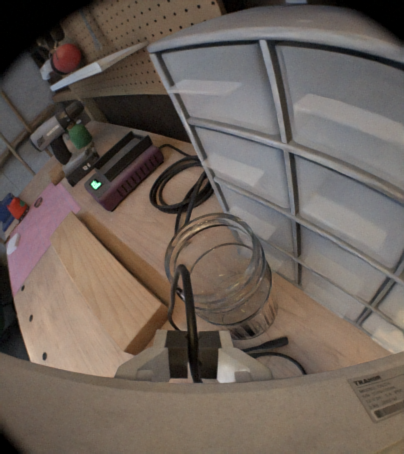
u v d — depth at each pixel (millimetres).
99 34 332
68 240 469
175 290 194
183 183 494
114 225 498
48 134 511
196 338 108
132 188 525
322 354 272
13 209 660
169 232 439
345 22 67
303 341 288
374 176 110
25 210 699
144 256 429
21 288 518
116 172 494
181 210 440
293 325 302
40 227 621
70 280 463
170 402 58
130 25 274
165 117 654
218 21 119
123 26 282
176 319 354
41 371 59
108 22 284
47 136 514
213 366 103
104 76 493
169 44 118
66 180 708
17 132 1173
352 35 54
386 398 53
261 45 88
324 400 58
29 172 1410
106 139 757
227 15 139
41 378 55
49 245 554
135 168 504
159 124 717
